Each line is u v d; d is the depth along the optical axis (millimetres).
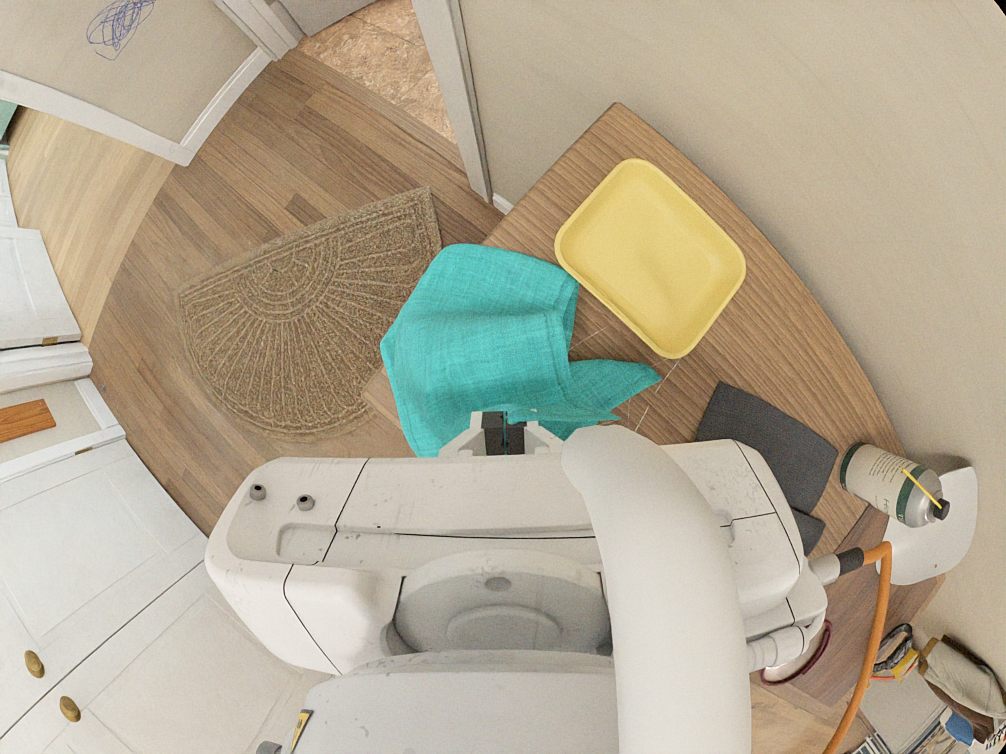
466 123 615
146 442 1198
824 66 127
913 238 163
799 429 318
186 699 655
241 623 1038
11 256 853
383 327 1102
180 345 1145
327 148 1054
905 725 553
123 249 1115
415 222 1064
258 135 1053
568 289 305
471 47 390
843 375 313
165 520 1108
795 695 365
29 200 1104
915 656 706
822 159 192
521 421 189
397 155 1051
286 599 92
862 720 798
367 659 104
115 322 1150
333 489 141
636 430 328
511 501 132
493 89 467
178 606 894
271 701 864
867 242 211
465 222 1069
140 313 1140
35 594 462
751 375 319
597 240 307
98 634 577
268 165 1065
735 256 287
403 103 1030
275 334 1117
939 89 66
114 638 615
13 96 236
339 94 1030
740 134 243
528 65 361
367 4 965
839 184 196
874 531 329
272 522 125
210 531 1224
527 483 140
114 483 1010
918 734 480
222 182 1075
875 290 239
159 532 1047
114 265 1124
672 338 309
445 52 411
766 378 318
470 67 443
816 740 1306
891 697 754
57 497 745
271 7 781
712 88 221
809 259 296
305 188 1071
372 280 1089
